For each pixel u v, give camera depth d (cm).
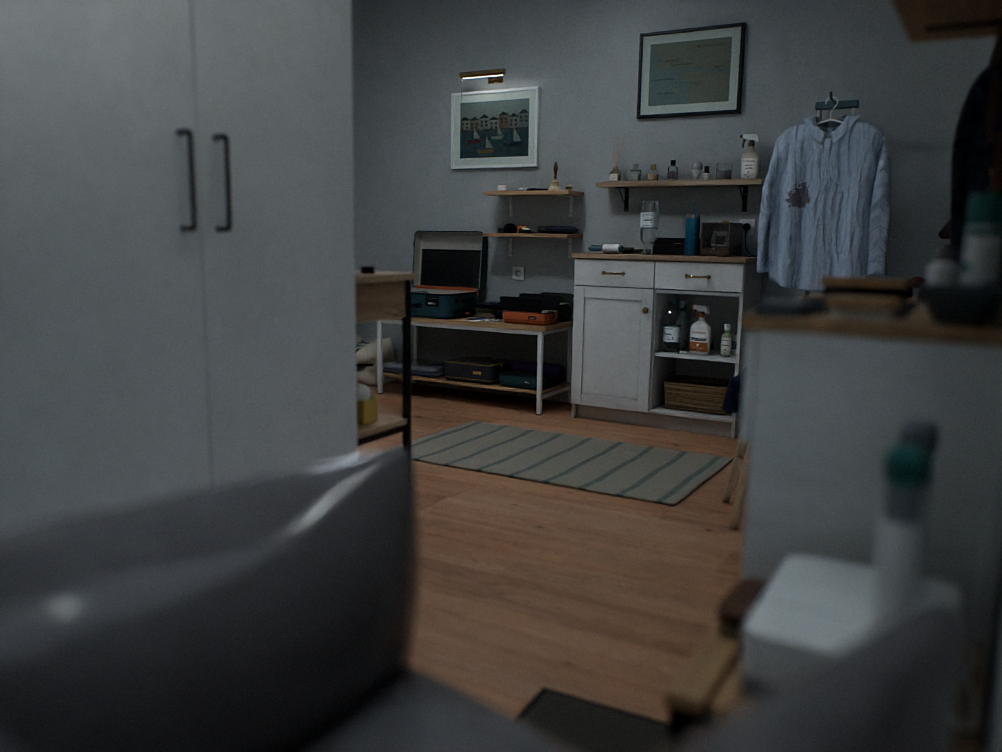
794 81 426.2
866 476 127.2
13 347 146.5
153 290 169.8
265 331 197.2
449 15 518.6
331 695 90.2
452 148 527.0
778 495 134.2
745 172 433.6
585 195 490.5
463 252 531.1
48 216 149.6
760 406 133.7
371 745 85.8
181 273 175.3
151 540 81.1
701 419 436.9
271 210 195.2
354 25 554.6
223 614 80.1
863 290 170.6
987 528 112.7
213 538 84.6
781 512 134.4
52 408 153.8
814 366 128.8
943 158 398.4
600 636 215.1
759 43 431.9
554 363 515.7
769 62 430.8
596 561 264.4
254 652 81.2
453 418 464.6
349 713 96.3
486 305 505.1
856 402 126.5
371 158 562.5
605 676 195.9
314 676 87.2
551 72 490.5
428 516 304.0
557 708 180.6
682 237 465.6
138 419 169.7
